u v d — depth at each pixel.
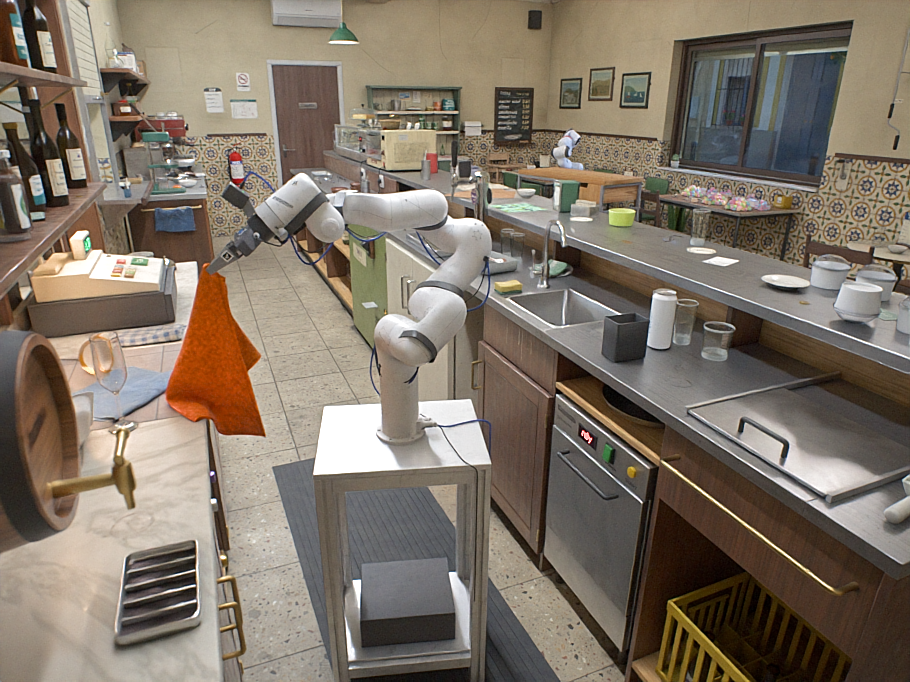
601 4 7.194
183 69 6.759
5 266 1.153
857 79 4.548
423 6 7.504
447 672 1.757
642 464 1.502
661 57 6.416
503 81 8.233
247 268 6.073
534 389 1.956
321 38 7.191
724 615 1.785
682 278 1.783
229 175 7.225
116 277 1.830
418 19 7.535
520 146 8.662
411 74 7.736
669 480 1.422
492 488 2.402
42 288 1.741
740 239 5.799
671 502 1.426
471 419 1.610
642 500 1.528
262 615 1.953
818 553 1.068
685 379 1.537
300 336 4.306
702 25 5.846
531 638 1.875
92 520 1.003
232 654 1.018
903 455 1.180
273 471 2.720
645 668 1.658
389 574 1.780
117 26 6.040
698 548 1.612
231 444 2.938
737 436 1.250
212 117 7.039
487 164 8.421
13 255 1.237
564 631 1.900
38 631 0.788
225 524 2.059
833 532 1.017
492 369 2.247
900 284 4.002
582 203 2.723
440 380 2.752
